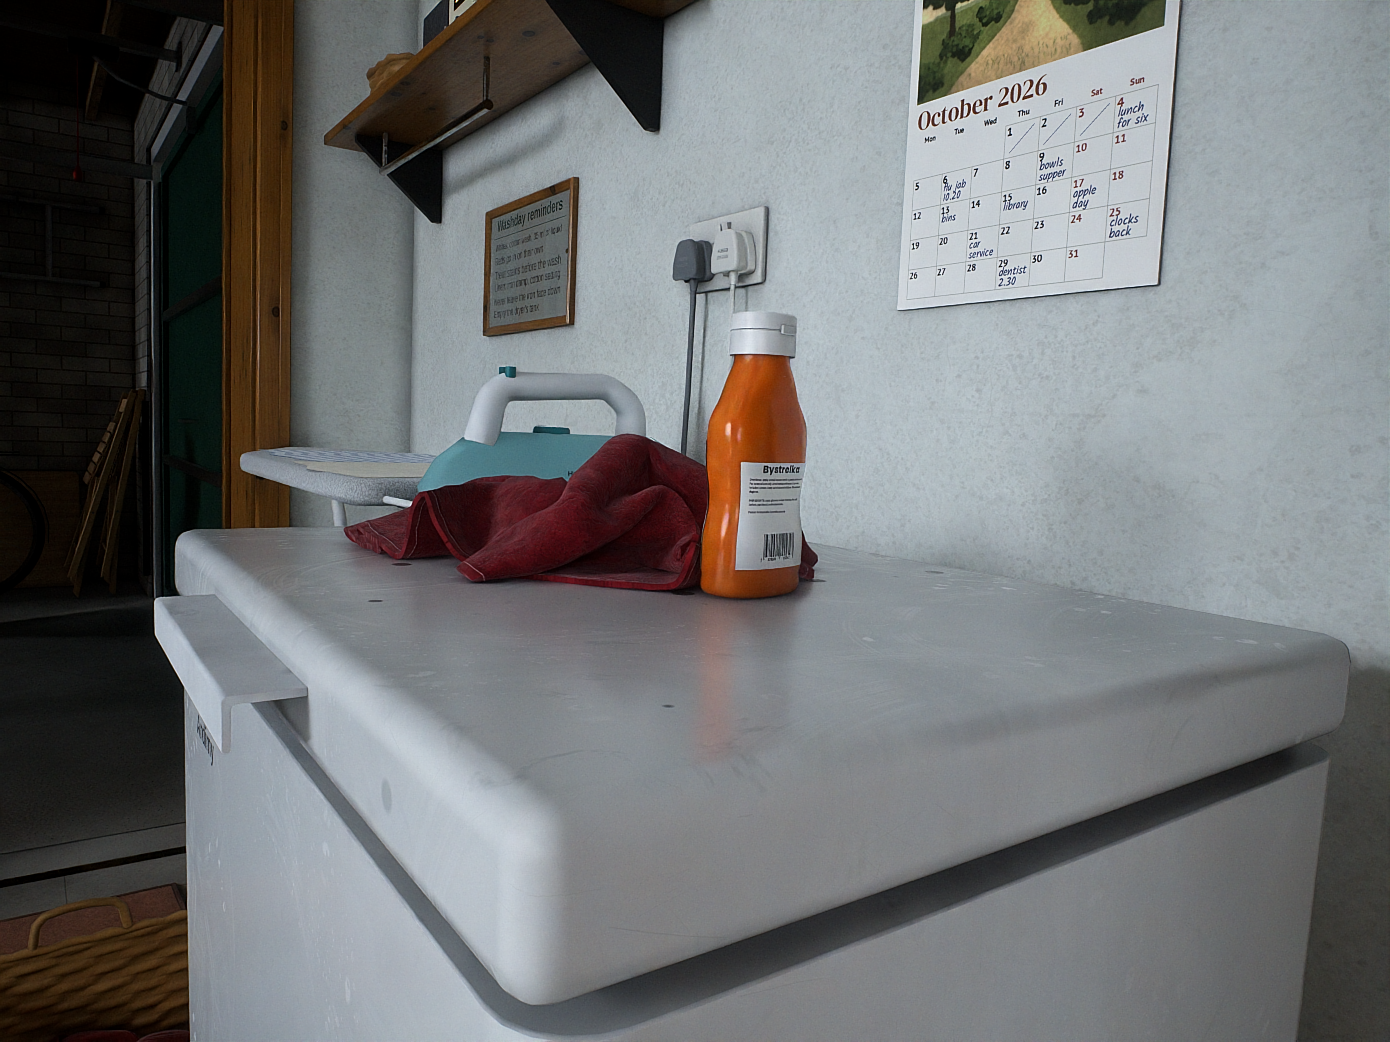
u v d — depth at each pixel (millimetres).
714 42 1155
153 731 2770
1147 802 436
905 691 365
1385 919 596
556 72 1443
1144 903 408
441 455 998
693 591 572
